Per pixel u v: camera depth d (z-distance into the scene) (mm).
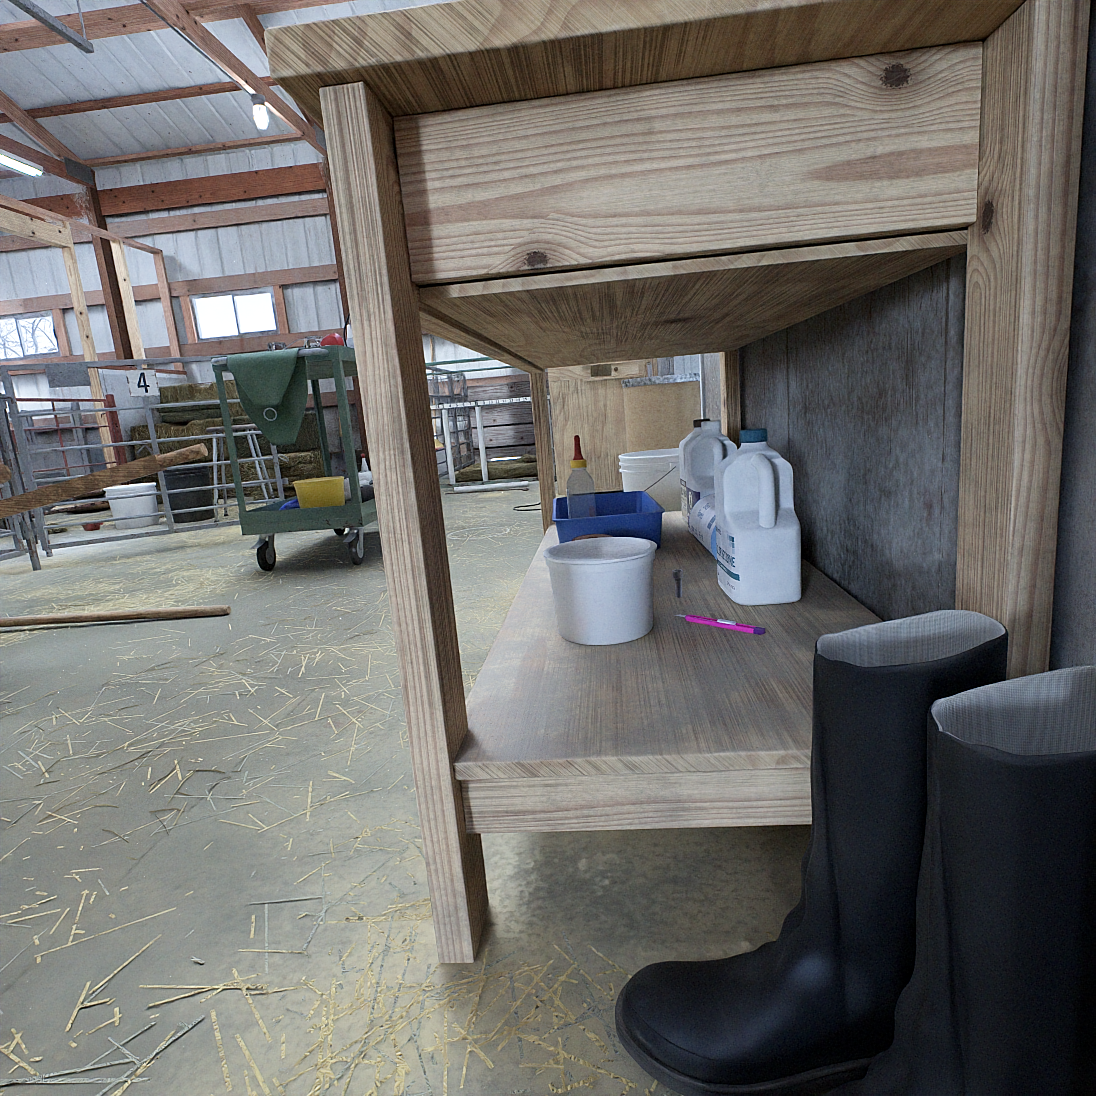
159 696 1512
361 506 2670
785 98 578
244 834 960
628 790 673
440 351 6906
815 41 539
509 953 708
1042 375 542
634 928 727
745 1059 535
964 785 367
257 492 5704
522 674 875
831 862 522
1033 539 568
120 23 5212
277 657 1705
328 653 1701
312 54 518
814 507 1297
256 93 5122
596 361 1791
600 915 750
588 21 499
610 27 499
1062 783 342
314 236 6774
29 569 3330
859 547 1071
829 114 578
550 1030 615
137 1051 631
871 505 1011
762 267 635
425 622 626
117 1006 684
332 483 2774
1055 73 500
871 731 476
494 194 612
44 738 1342
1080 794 341
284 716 1347
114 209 6771
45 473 6152
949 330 749
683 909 748
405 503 605
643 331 1124
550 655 933
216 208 6793
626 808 677
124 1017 670
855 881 510
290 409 2561
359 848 905
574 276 639
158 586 2673
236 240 6841
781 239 601
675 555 1462
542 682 843
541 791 681
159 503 6322
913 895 495
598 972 675
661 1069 549
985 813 361
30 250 7025
